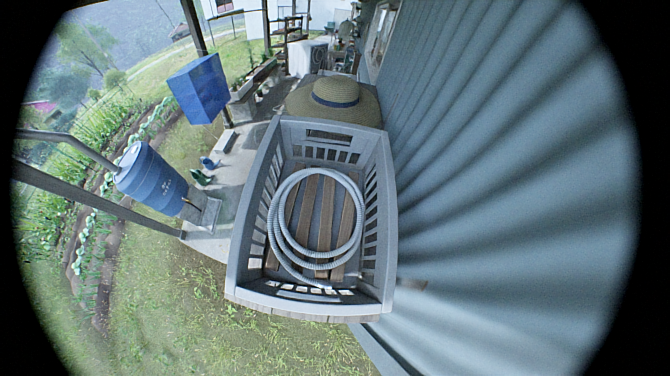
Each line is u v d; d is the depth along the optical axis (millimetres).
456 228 181
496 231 108
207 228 1421
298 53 2287
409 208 348
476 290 105
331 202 381
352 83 477
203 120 1206
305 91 563
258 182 259
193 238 1345
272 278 310
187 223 1400
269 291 199
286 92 2564
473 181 160
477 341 61
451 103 210
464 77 154
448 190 215
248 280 225
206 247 1340
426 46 235
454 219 187
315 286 314
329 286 292
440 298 157
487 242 116
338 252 321
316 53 2304
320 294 240
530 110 51
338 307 178
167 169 850
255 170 253
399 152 440
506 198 93
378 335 290
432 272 210
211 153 1853
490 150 120
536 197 55
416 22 249
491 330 57
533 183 57
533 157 61
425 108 312
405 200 389
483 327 68
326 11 5615
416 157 341
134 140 1776
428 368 90
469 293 112
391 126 550
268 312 277
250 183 242
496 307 62
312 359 943
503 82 75
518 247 65
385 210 260
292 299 183
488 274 99
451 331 105
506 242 84
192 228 1391
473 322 85
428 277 222
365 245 331
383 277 210
